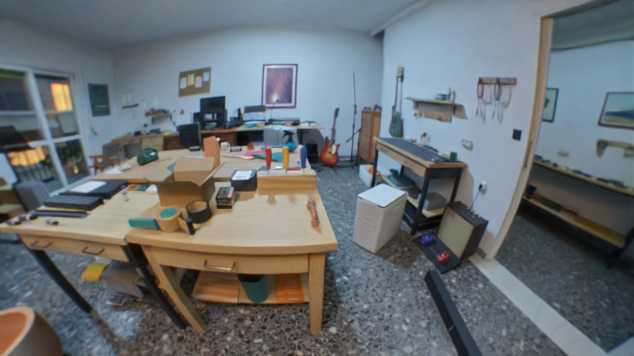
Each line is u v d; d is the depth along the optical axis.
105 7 1.176
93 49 1.898
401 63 2.684
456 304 0.963
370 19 2.785
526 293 0.861
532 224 1.709
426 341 0.754
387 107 3.304
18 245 0.699
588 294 0.674
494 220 1.289
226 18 2.493
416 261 1.456
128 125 2.993
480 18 1.134
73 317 0.495
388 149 2.292
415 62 2.335
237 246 0.542
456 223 1.464
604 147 1.043
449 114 1.870
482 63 1.278
